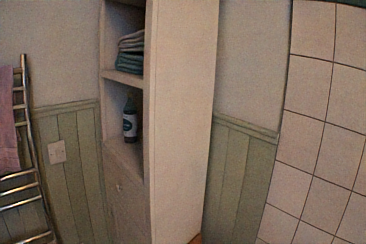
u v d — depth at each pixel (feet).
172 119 1.898
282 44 1.776
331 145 1.478
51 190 2.289
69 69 2.316
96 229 3.026
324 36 1.412
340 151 1.408
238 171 2.332
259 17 1.918
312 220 1.652
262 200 2.108
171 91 1.815
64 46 2.190
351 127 1.308
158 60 1.618
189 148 2.215
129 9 2.705
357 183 1.269
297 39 1.623
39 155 2.094
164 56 1.662
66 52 2.231
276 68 1.866
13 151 1.575
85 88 2.568
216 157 2.577
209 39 2.134
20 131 1.834
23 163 1.904
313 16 1.458
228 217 2.526
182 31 1.774
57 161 2.305
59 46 2.133
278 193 1.958
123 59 2.338
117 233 2.978
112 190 2.728
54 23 2.003
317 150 1.594
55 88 2.199
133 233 2.432
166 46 1.657
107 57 2.599
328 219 1.509
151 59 1.557
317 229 1.604
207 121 2.412
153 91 1.642
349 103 1.307
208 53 2.167
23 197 1.919
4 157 1.481
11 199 1.757
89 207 2.864
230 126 2.329
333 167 1.470
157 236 2.051
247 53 2.099
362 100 1.201
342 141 1.388
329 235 1.491
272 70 1.903
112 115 2.851
